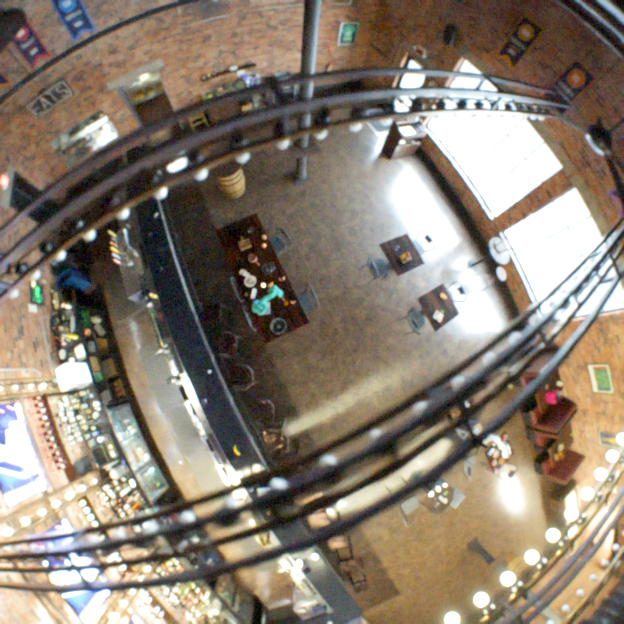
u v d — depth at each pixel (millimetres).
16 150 2890
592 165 2259
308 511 903
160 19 2527
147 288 4054
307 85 3026
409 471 4713
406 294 5308
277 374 4845
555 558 910
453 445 4865
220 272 5068
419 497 4624
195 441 4489
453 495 3687
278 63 4854
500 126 3597
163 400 4567
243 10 3073
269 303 4111
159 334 4044
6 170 2641
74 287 4425
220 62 4198
